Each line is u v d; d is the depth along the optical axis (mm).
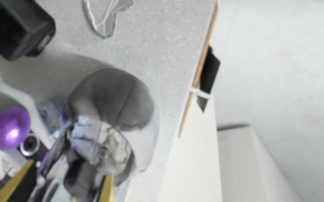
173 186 375
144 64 165
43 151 251
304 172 1098
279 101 1027
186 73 154
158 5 145
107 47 173
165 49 154
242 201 831
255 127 1119
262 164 942
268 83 1019
